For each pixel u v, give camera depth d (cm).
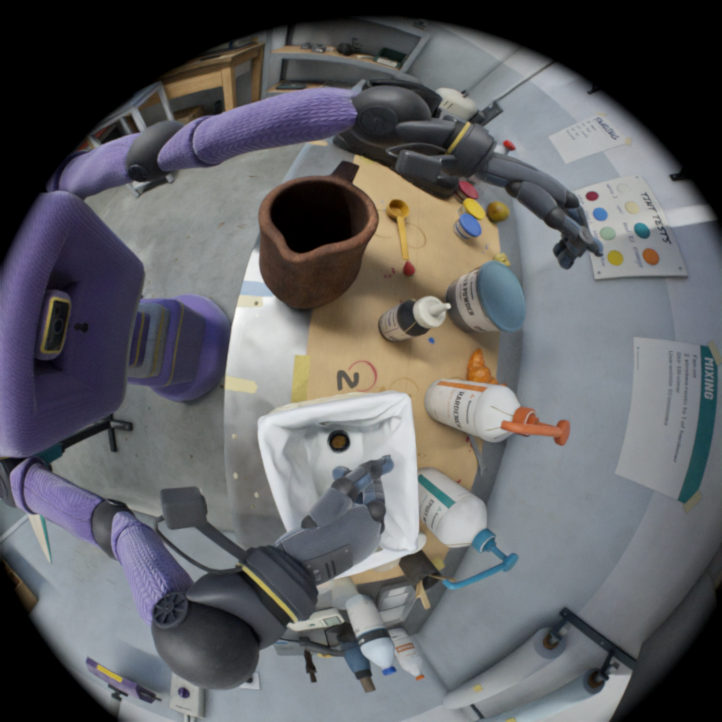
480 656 33.4
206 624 5.3
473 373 38.5
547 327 38.8
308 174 23.4
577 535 26.5
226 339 89.6
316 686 35.6
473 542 25.9
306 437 32.1
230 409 29.3
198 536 100.6
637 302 15.4
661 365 12.9
